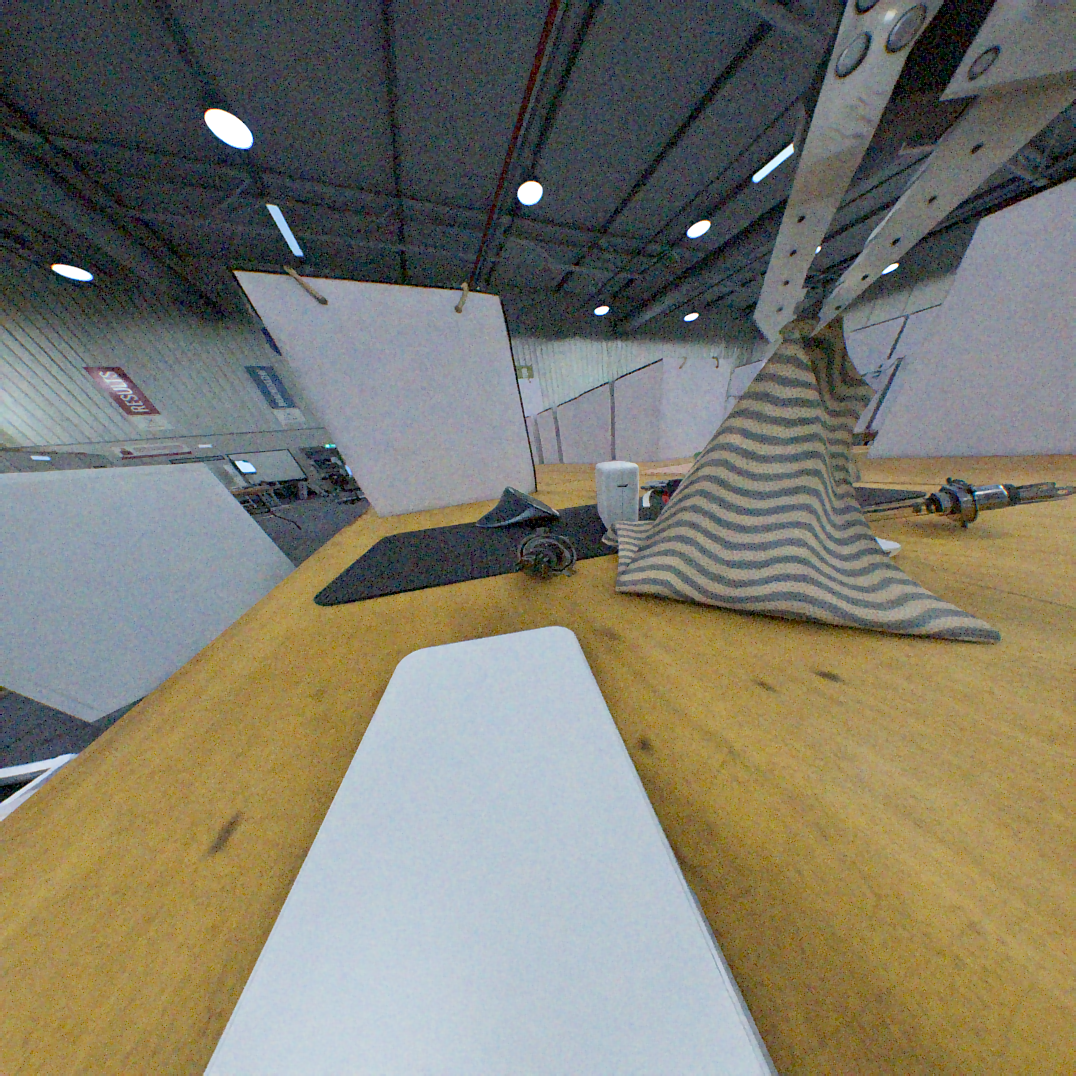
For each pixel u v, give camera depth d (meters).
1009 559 0.149
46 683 0.652
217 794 0.078
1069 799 0.058
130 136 5.041
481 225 7.823
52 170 4.455
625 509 0.250
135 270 6.244
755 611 0.121
